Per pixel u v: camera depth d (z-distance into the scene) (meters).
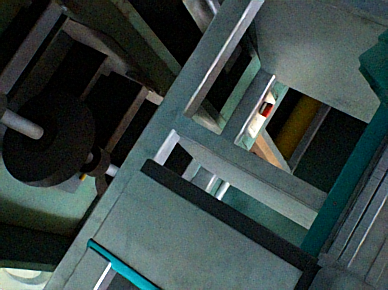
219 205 0.466
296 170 2.243
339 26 0.611
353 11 0.563
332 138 2.228
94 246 0.479
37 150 0.807
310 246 0.489
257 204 2.261
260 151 1.370
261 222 2.220
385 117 0.506
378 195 0.458
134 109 0.987
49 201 1.213
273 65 0.880
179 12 0.975
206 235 0.457
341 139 2.208
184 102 0.574
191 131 0.561
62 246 1.212
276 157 1.522
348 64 0.699
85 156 0.809
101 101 1.128
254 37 0.969
